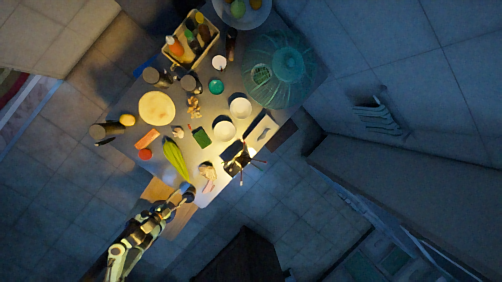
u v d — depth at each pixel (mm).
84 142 1399
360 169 1076
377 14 490
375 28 529
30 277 1562
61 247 1556
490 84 412
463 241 527
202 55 728
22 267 1527
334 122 1401
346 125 1273
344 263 2176
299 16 735
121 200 1566
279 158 1770
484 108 466
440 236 579
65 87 1286
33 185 1394
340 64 792
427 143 760
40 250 1524
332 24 641
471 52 393
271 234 1969
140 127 790
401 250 1820
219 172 911
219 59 705
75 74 1280
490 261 459
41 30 928
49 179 1408
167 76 688
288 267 2140
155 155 831
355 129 1212
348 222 2156
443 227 588
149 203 1068
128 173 1525
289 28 814
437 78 504
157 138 815
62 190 1448
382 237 2053
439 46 435
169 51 739
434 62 475
